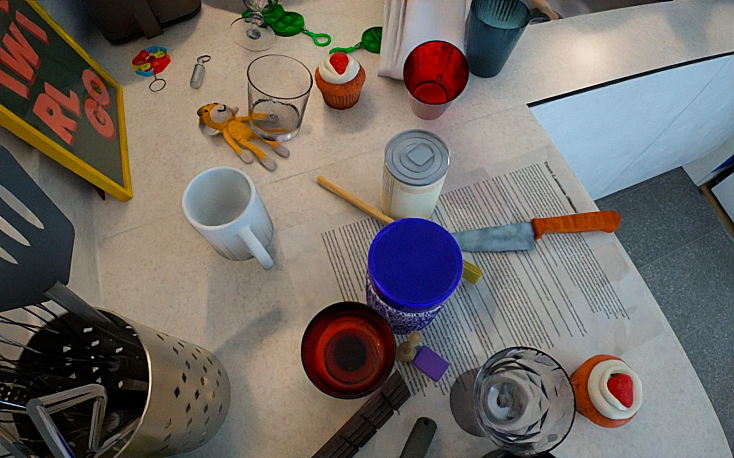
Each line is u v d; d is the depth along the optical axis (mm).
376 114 581
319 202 520
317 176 537
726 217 1523
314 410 415
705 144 1299
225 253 462
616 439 399
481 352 440
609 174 1156
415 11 582
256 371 432
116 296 466
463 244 490
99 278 474
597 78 619
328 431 407
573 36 661
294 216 511
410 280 331
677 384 421
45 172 422
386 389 362
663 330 447
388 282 330
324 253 490
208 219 478
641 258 1447
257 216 433
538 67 626
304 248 492
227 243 432
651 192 1570
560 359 436
